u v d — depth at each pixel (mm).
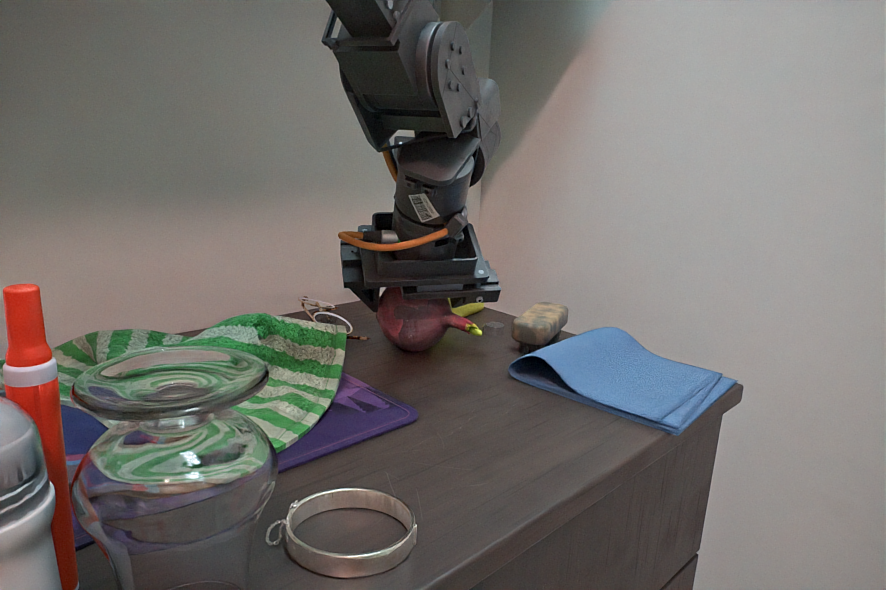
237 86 612
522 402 488
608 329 609
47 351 235
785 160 610
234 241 643
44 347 234
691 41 659
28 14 483
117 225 560
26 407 231
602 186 756
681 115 677
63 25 501
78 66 514
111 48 528
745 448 676
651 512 488
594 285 783
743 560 694
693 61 660
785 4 592
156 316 602
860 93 560
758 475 670
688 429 475
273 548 303
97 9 515
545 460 401
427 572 293
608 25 723
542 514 344
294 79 654
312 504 329
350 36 392
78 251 542
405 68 387
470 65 440
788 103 602
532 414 468
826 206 590
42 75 498
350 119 713
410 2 368
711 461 567
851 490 608
